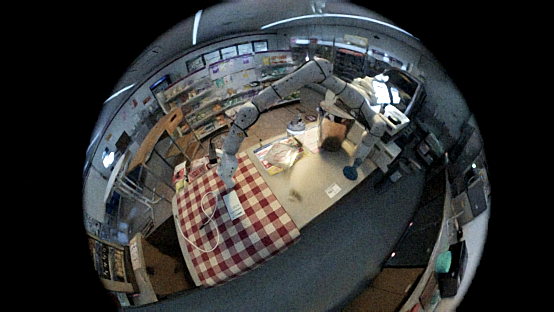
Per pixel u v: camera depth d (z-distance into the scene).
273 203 0.612
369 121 0.488
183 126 1.550
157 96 0.696
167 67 1.183
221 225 0.563
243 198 0.624
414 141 1.825
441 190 0.838
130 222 1.256
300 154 0.743
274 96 0.335
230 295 1.012
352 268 1.132
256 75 1.729
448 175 0.779
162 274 0.568
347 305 0.879
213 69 1.072
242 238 0.538
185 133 1.851
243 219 0.578
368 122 0.503
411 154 1.944
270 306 0.980
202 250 0.503
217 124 2.001
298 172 0.689
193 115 1.548
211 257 0.493
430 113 1.003
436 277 0.308
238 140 0.429
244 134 0.426
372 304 0.642
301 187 0.650
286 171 0.692
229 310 0.923
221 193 0.636
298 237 0.574
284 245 0.550
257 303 0.991
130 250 0.404
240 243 0.526
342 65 1.765
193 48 1.220
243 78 1.657
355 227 1.330
